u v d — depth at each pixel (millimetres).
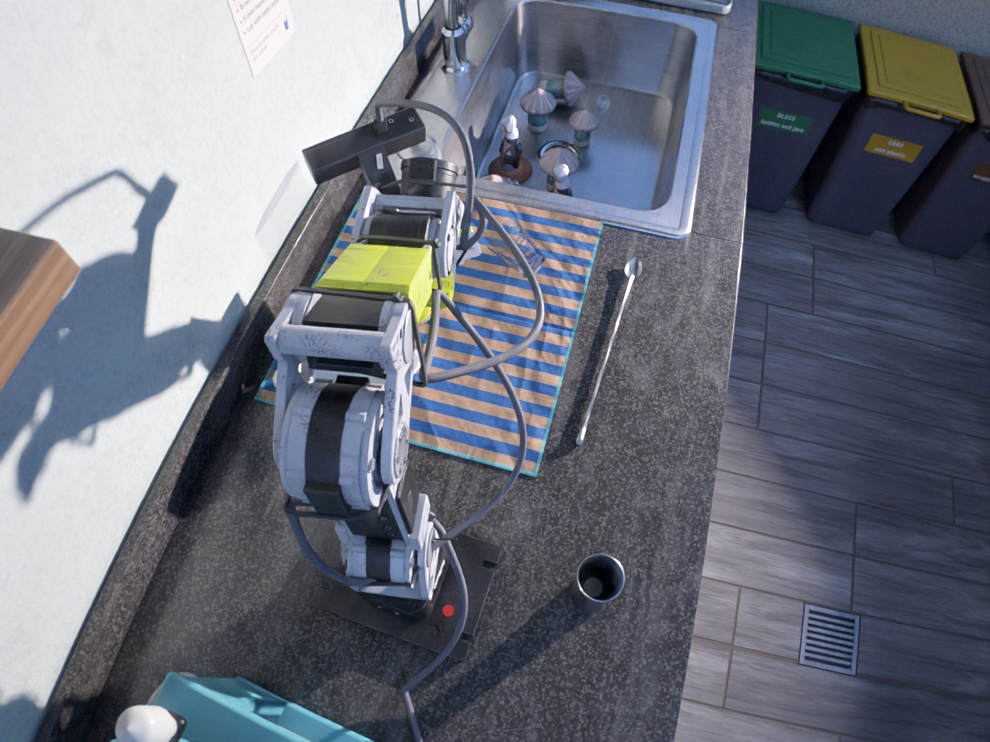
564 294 859
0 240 247
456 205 540
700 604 1495
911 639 1430
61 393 515
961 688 1363
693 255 893
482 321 838
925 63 1651
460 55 1076
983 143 1605
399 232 503
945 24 1691
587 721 602
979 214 1824
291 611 658
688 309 847
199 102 601
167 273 622
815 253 2035
